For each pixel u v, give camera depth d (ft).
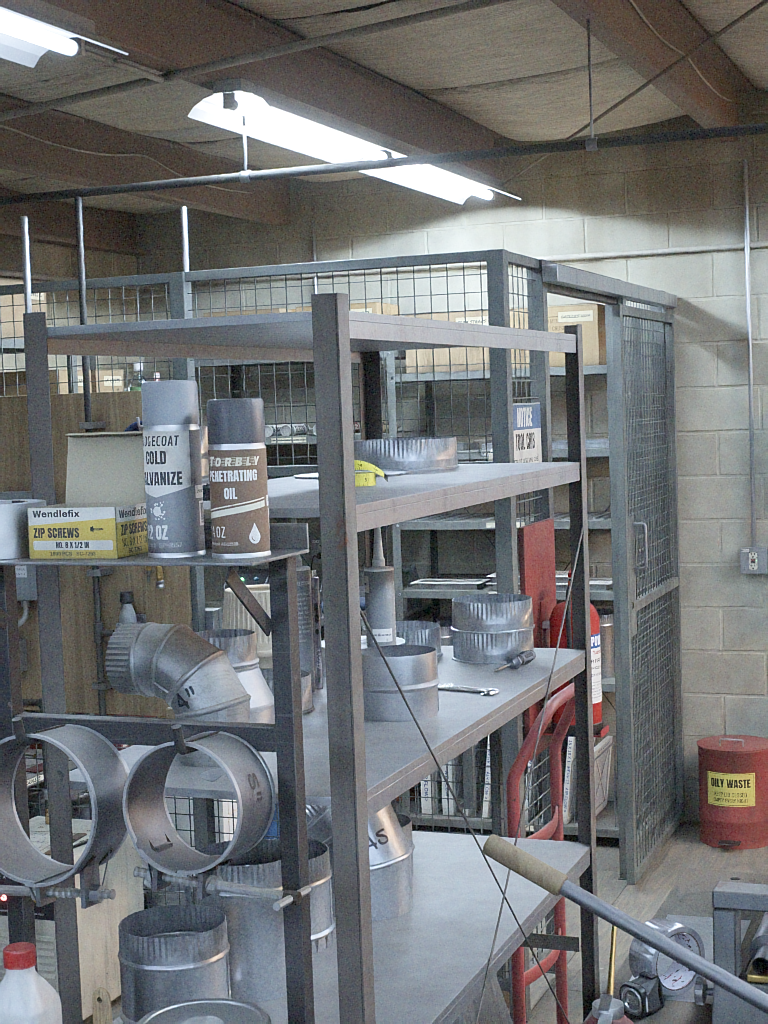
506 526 14.699
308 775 6.902
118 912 15.745
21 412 16.442
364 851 6.526
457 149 20.612
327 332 6.343
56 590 6.895
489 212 22.168
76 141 17.906
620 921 6.926
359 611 6.500
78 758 6.084
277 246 23.379
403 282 22.704
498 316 14.573
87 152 18.057
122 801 5.970
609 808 21.663
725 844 20.232
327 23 14.817
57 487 16.352
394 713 7.986
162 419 5.876
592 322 20.369
